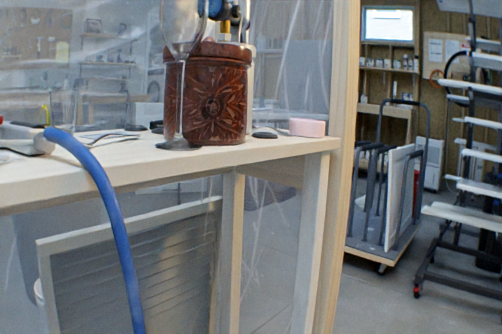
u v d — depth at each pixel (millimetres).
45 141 290
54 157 307
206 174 719
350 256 2219
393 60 4781
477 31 3814
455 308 1536
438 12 4179
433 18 4249
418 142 4149
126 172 302
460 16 3955
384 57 4872
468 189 1486
